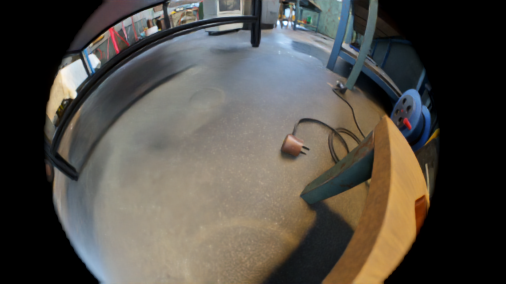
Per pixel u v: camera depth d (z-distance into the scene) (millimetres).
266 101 353
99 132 310
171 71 502
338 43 384
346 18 232
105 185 202
